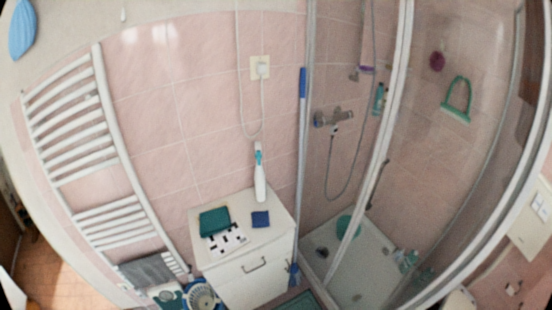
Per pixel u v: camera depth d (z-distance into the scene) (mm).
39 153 224
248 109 715
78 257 471
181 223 772
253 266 697
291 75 746
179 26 452
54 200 333
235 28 548
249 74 652
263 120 745
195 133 641
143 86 468
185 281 973
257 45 616
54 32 176
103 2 270
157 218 640
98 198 488
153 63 458
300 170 895
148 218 595
